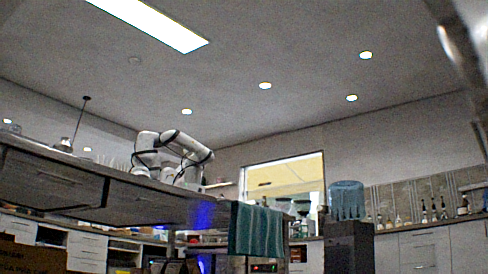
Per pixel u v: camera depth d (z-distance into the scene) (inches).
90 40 121.44
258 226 67.60
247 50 130.29
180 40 122.63
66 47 124.41
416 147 152.52
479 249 91.56
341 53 130.44
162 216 55.44
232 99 165.89
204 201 62.93
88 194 46.60
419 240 104.89
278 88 156.16
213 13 110.41
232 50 130.33
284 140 198.46
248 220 65.07
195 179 70.12
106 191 49.77
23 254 39.99
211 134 203.90
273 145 201.28
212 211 71.56
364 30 116.61
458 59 16.84
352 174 165.42
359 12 107.75
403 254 105.65
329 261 99.07
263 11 109.45
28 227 107.63
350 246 96.20
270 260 131.24
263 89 157.16
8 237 55.08
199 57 134.52
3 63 130.76
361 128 173.55
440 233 101.87
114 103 169.13
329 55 132.02
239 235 62.49
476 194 127.49
